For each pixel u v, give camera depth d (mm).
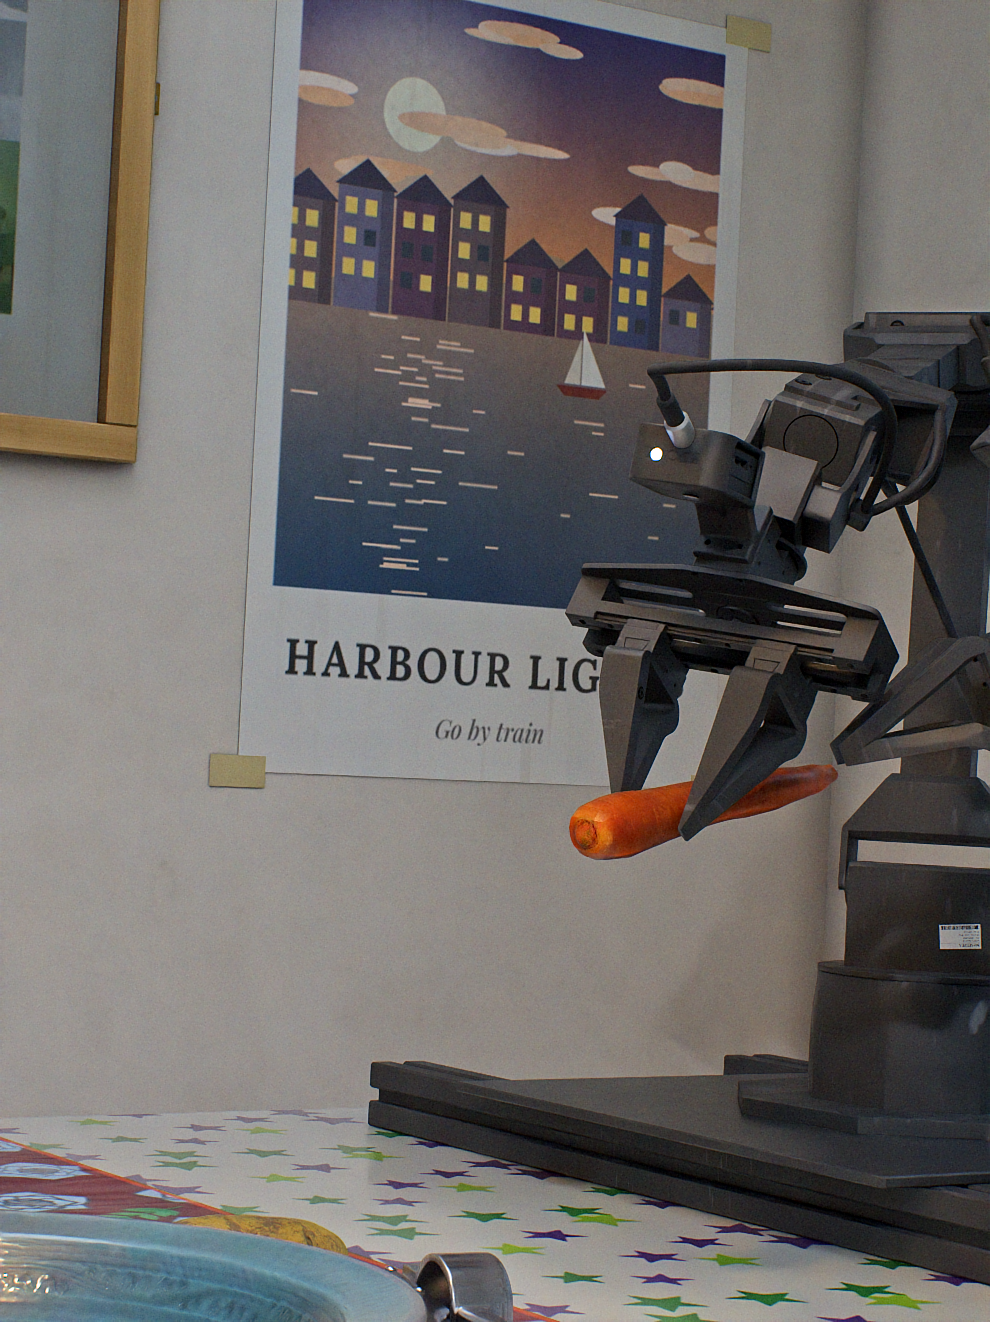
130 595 2060
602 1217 1575
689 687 2327
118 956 2057
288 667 2129
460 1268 1170
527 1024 2245
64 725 2033
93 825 2046
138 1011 2065
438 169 2197
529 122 2241
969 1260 1435
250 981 2114
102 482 2048
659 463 1299
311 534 2139
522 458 2239
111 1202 1540
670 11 2315
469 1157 1778
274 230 2121
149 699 2069
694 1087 1789
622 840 1296
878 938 1701
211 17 2093
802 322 2389
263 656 2117
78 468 2038
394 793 2179
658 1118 1629
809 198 2392
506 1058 2235
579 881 2271
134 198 2038
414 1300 930
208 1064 2096
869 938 1703
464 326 2210
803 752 2392
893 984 1653
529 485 2243
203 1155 1732
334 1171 1694
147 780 2068
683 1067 2327
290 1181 1648
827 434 1402
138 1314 1014
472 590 2215
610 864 2287
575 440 2266
